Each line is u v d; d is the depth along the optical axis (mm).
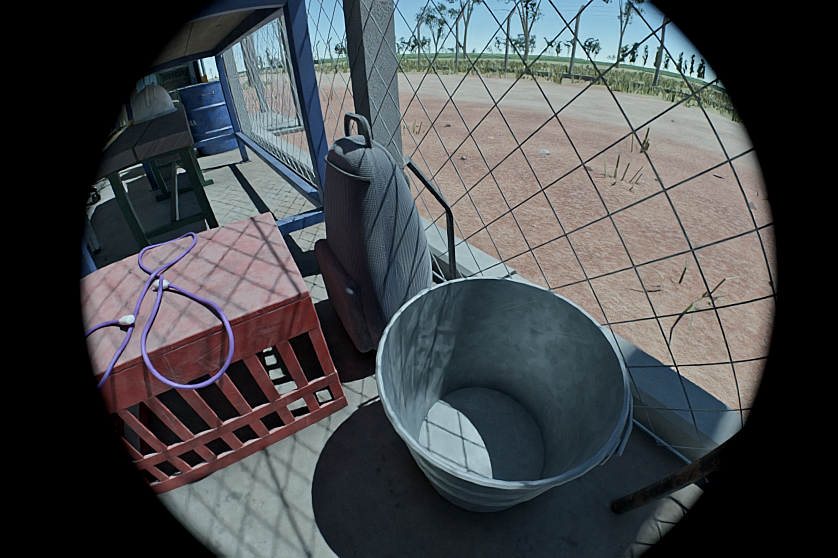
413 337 452
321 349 466
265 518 414
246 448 479
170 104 1162
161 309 372
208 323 351
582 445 347
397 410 382
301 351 681
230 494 437
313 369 642
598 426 330
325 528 408
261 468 476
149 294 397
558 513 417
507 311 488
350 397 589
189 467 428
